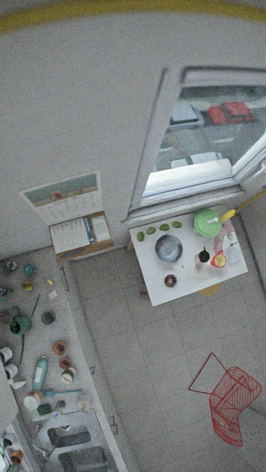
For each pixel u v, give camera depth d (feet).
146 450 6.778
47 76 1.160
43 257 5.025
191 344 7.737
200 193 5.226
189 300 8.047
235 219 8.832
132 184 3.230
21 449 3.603
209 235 5.529
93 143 2.016
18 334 4.255
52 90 1.281
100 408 4.459
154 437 6.916
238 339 7.895
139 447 6.790
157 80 1.448
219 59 1.328
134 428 6.948
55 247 3.737
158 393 7.292
